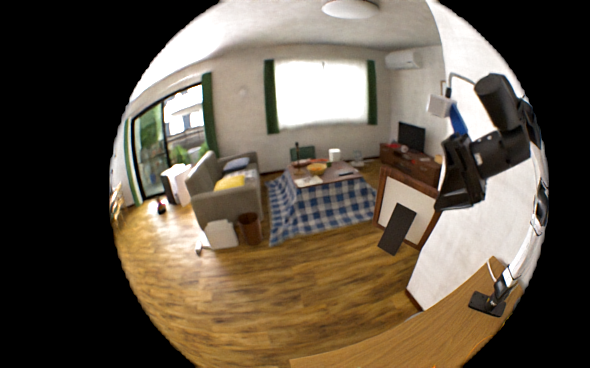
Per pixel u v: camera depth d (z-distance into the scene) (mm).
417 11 982
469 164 198
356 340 983
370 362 311
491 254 579
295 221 2095
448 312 398
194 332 843
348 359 327
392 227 367
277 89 2896
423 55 2375
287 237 1907
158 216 2282
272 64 2596
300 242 1921
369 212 2289
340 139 3734
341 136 3714
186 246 1761
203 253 1700
